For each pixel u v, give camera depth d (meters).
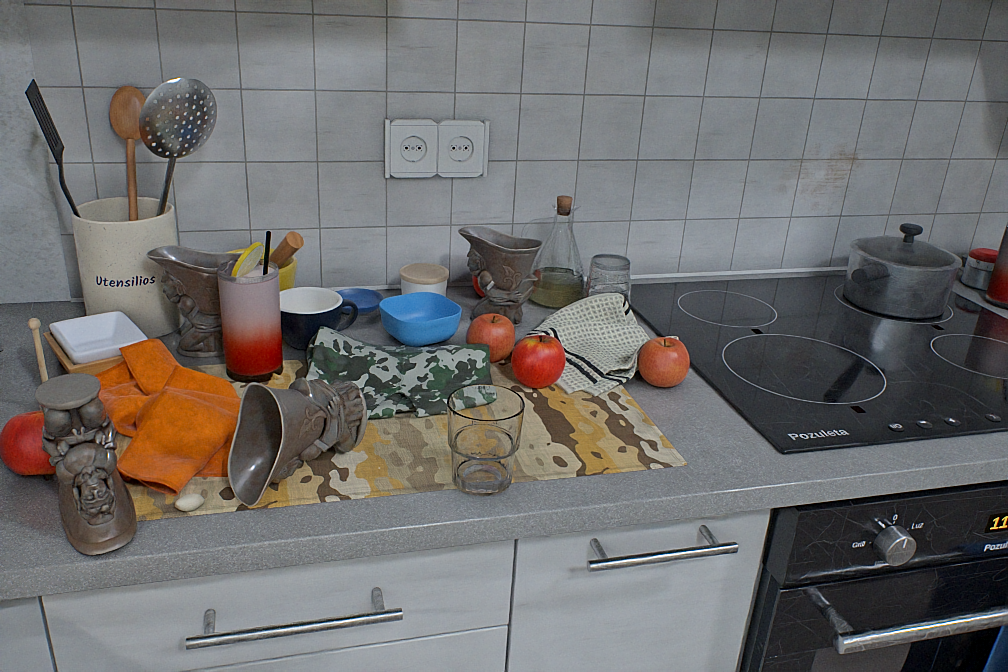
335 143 1.239
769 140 1.414
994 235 1.617
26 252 1.201
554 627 0.953
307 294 1.164
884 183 1.506
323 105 1.213
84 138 1.152
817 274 1.525
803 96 1.397
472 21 1.217
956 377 1.146
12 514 0.782
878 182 1.502
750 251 1.493
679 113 1.354
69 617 0.791
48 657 0.805
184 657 0.842
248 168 1.222
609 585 0.947
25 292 1.223
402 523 0.801
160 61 1.137
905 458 0.958
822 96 1.405
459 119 1.270
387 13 1.184
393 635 0.898
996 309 1.411
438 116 1.260
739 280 1.456
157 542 0.757
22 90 1.118
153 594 0.804
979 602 1.065
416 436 0.943
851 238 1.536
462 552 0.876
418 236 1.329
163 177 1.198
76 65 1.114
